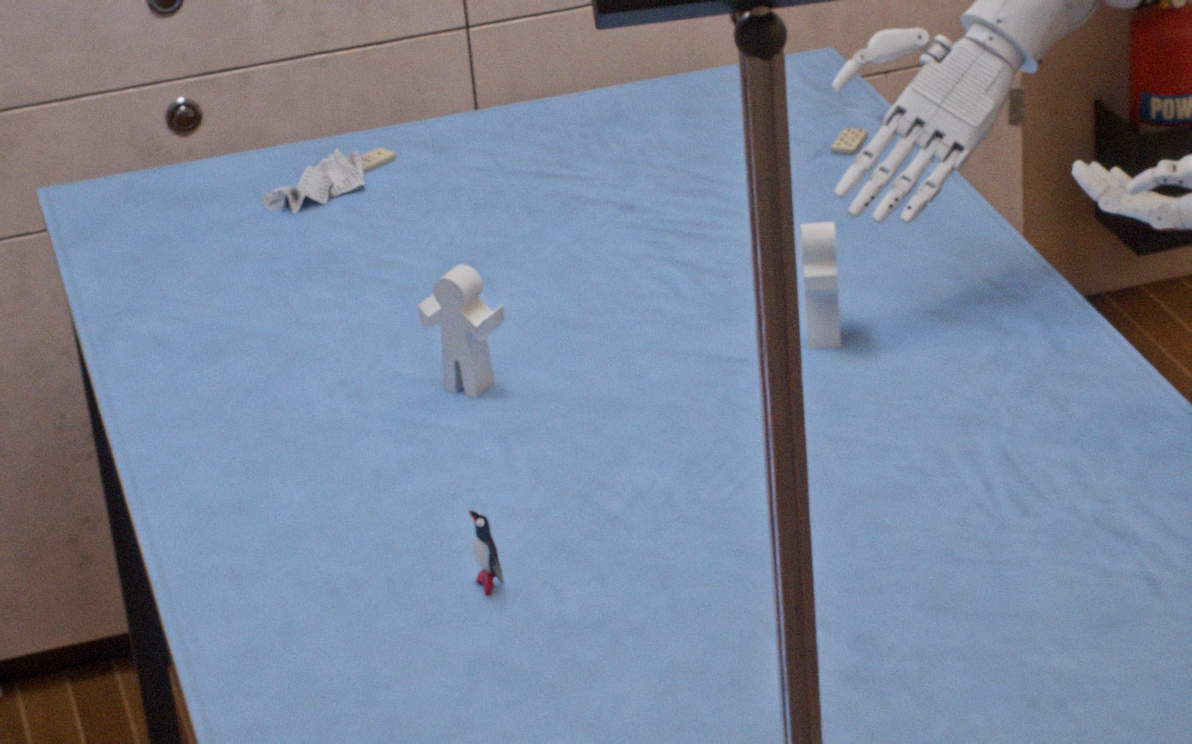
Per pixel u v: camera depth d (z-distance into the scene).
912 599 2.218
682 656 2.176
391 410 2.543
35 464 3.420
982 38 2.568
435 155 3.013
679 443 2.453
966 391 2.492
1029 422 2.438
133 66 3.247
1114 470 2.360
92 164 3.283
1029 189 4.152
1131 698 2.084
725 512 2.350
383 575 2.308
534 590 2.271
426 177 2.966
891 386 2.510
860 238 2.766
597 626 2.220
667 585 2.263
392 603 2.271
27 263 3.312
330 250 2.834
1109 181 2.442
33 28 3.198
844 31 3.469
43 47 3.210
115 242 2.889
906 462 2.397
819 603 2.224
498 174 2.959
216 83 3.282
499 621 2.237
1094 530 2.283
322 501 2.416
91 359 2.673
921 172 2.570
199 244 2.870
